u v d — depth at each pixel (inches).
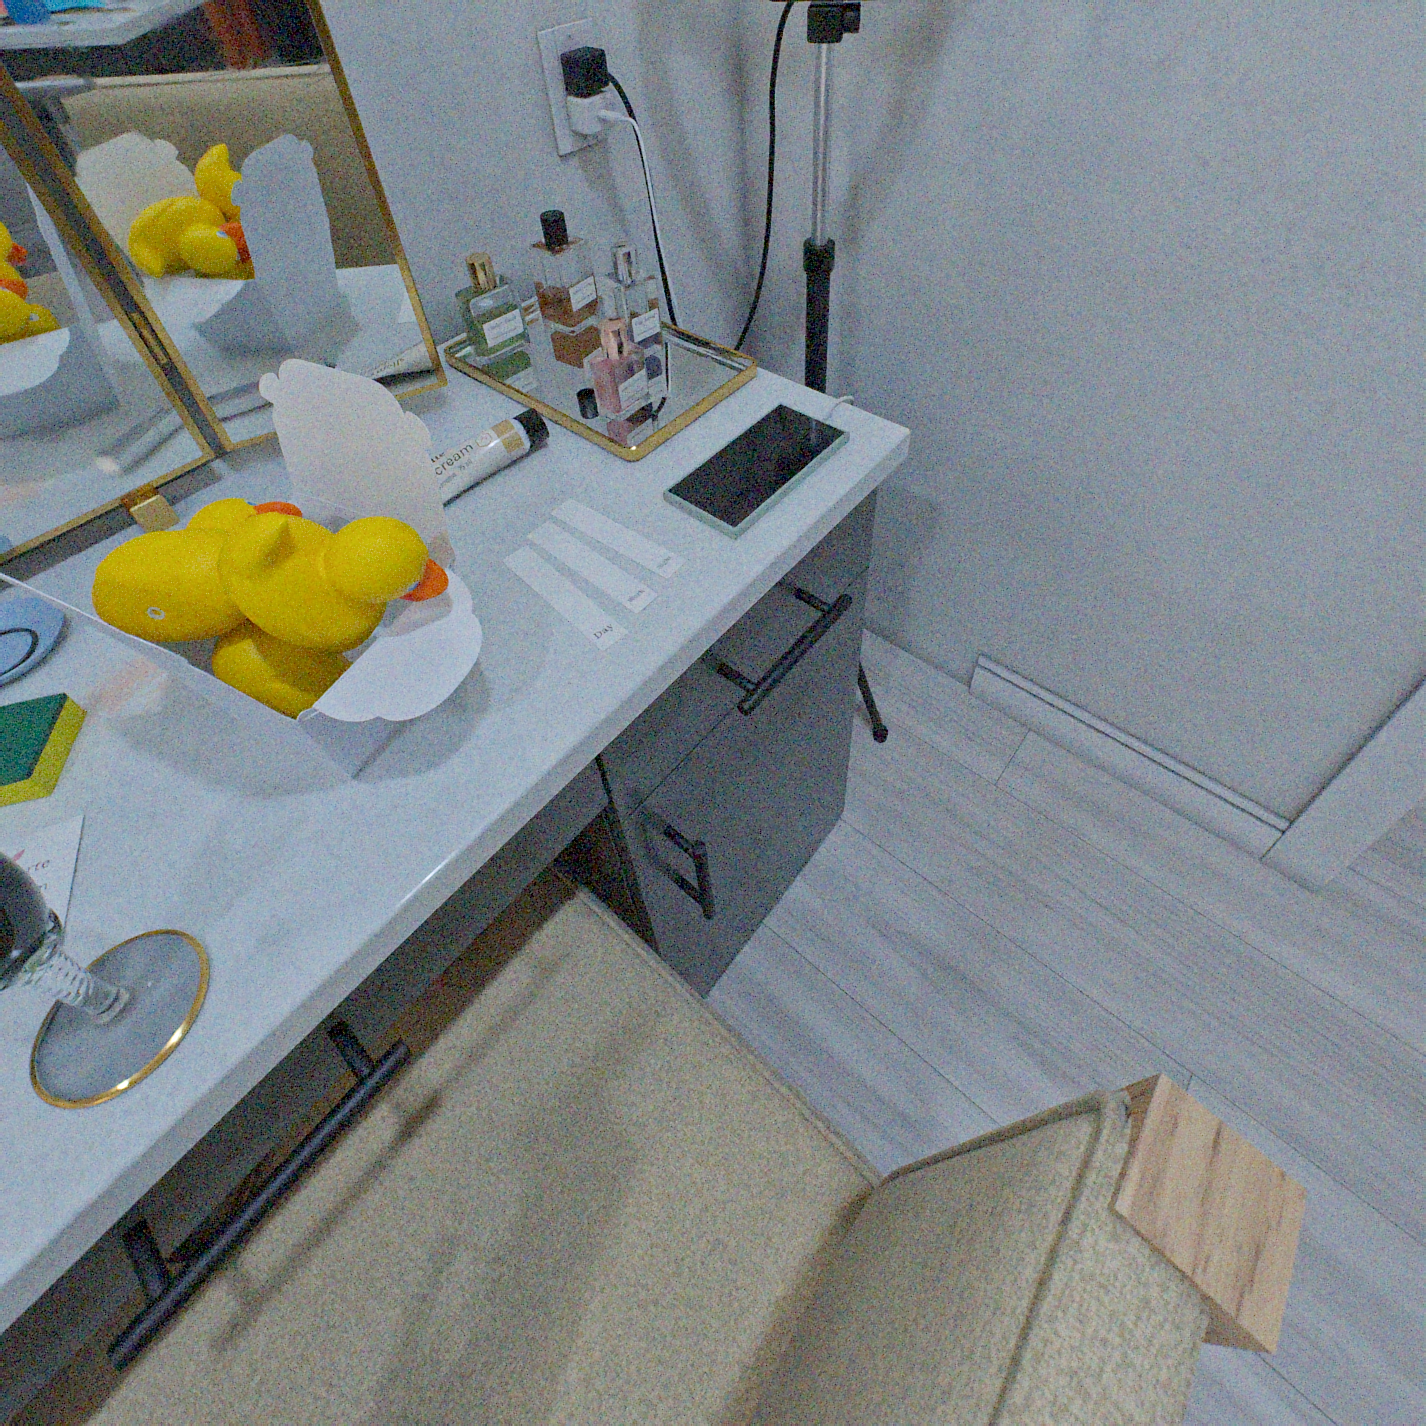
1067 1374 6.93
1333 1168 35.32
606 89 33.67
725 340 47.60
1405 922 42.32
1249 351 31.21
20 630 21.58
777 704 29.87
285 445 19.03
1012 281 36.09
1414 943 41.59
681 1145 21.38
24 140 20.61
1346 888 43.63
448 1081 22.95
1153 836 46.09
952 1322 8.25
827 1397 10.02
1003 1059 38.48
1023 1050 38.71
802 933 43.06
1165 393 34.29
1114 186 31.15
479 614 21.60
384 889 16.22
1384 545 31.91
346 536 15.05
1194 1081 37.61
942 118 34.11
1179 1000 40.01
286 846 16.99
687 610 21.39
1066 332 35.73
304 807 17.63
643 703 20.26
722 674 24.57
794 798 36.54
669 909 29.99
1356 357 29.03
